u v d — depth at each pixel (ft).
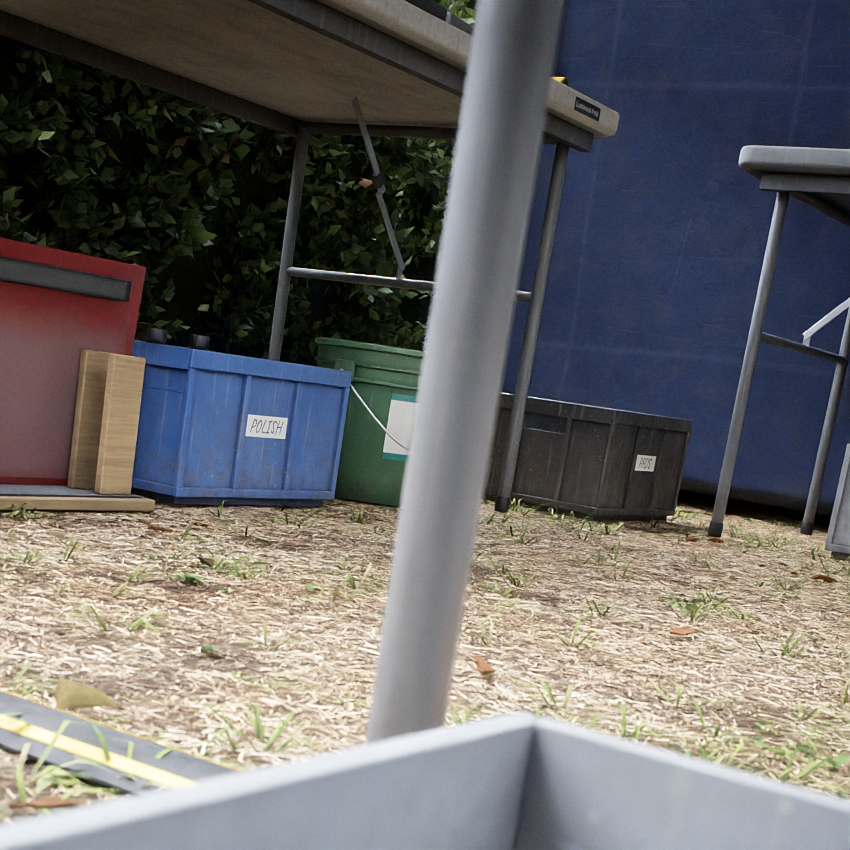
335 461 8.119
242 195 12.544
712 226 12.391
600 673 4.425
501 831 1.348
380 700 1.556
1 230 10.400
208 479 7.325
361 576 5.706
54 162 10.224
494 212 1.427
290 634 4.314
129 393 6.558
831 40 11.706
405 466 8.756
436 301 1.472
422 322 15.110
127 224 11.563
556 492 10.050
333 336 13.352
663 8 12.423
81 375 6.552
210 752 2.921
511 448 9.458
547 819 1.353
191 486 7.235
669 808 1.285
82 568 4.968
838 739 3.953
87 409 6.607
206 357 7.062
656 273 12.706
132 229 11.461
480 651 4.456
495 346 1.466
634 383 12.950
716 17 12.189
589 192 12.961
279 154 12.448
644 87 12.583
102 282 6.482
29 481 6.545
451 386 1.467
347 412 8.676
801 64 11.853
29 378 6.357
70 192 11.021
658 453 10.502
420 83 8.301
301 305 12.861
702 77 12.304
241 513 7.358
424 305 15.076
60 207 10.655
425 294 15.056
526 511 9.632
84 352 6.528
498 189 1.422
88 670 3.472
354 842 1.143
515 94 1.403
